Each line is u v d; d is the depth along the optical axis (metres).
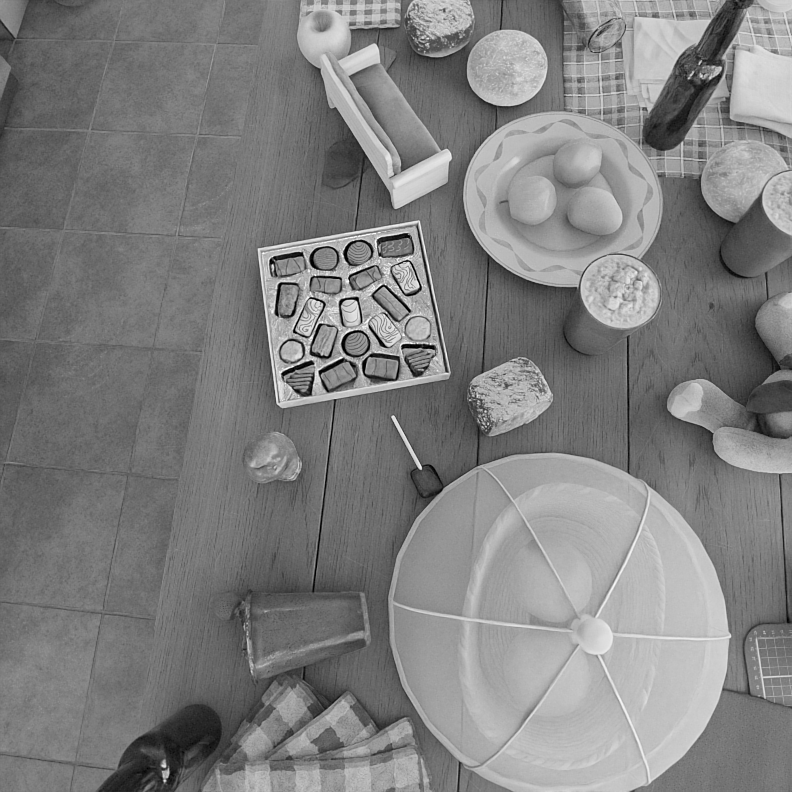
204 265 1.626
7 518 1.472
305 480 0.721
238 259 0.797
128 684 1.368
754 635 0.659
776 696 0.643
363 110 0.736
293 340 0.759
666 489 0.704
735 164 0.757
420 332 0.743
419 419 0.736
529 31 0.875
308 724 0.627
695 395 0.678
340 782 0.610
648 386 0.736
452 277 0.781
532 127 0.809
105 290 1.617
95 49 1.824
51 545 1.452
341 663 0.669
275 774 0.613
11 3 1.812
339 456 0.727
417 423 0.734
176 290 1.610
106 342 1.580
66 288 1.623
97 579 1.429
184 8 1.851
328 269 0.773
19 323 1.602
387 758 0.622
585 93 0.843
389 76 0.863
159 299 1.605
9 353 1.581
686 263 0.775
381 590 0.687
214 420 0.743
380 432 0.733
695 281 0.768
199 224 1.657
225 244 0.803
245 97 1.758
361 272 0.767
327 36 0.806
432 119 0.842
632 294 0.628
